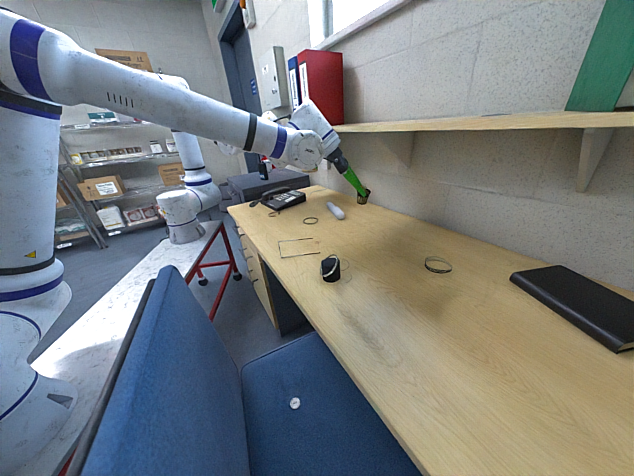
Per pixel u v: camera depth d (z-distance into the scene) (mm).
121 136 2665
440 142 756
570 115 349
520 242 648
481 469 270
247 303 1547
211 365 452
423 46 711
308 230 910
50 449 458
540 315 458
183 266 1050
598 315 414
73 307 1661
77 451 206
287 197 1207
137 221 2686
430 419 318
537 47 507
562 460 271
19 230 472
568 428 297
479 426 307
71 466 197
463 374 368
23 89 338
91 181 2535
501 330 434
